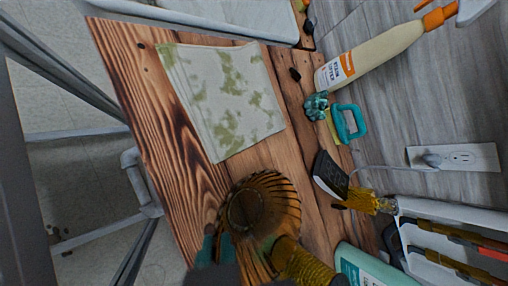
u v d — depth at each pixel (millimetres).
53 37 690
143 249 420
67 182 657
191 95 182
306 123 337
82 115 712
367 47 274
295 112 317
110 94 782
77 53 729
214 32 258
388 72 333
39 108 638
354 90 402
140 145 151
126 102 149
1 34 168
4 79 156
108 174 738
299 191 290
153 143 158
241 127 221
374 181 437
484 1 172
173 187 163
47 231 609
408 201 358
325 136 380
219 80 209
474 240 281
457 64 256
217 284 57
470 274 301
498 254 249
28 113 620
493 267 294
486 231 286
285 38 359
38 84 645
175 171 167
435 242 359
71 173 667
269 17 458
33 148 616
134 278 324
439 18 201
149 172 153
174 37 186
